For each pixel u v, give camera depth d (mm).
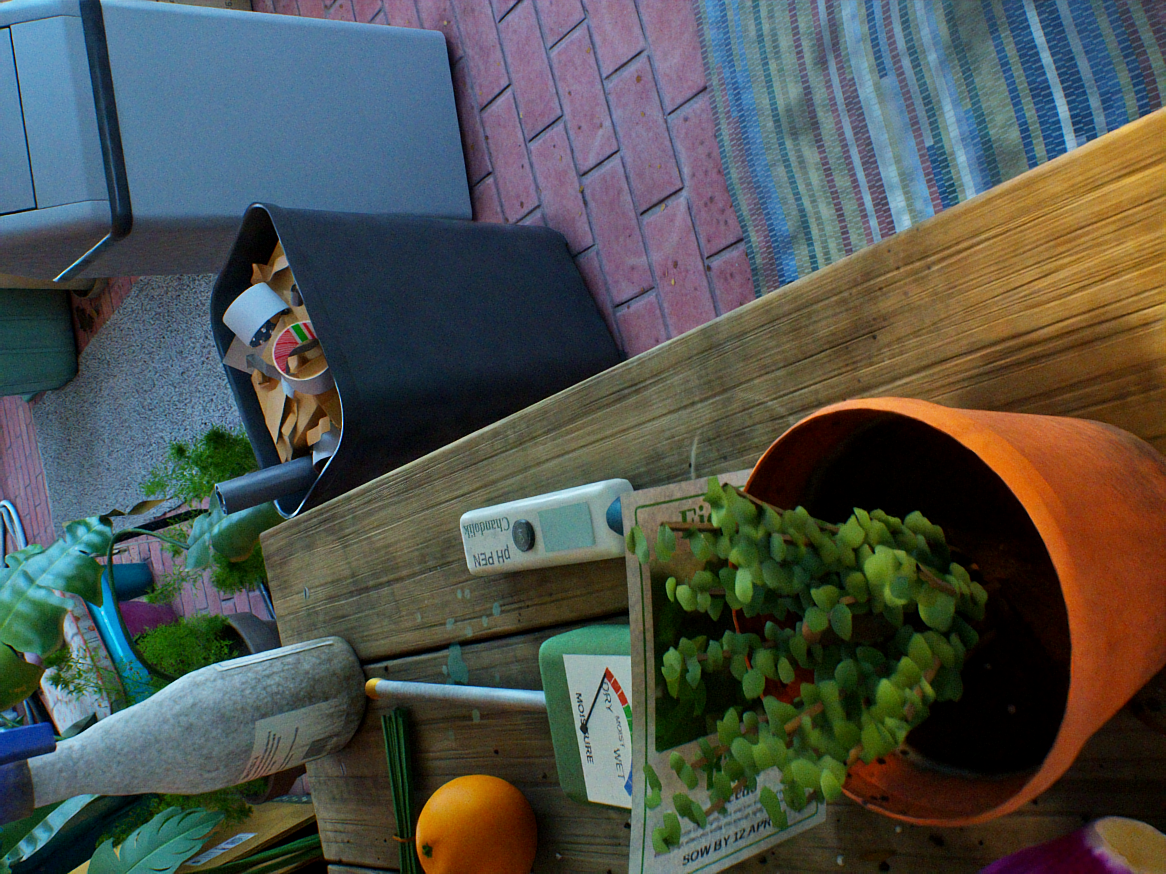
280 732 591
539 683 494
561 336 1725
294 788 3014
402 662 588
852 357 345
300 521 666
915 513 233
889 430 266
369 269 1598
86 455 4152
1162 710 283
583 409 448
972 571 246
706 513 321
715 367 390
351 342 1511
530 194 1928
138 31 1725
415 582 568
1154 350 275
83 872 3059
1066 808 306
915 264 324
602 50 1747
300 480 1618
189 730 566
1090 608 212
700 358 395
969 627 226
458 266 1693
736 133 1543
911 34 1322
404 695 563
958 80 1282
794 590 246
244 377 1741
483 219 2043
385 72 1967
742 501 214
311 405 1576
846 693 221
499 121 1973
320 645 619
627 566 306
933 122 1313
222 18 1805
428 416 1548
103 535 2489
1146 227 273
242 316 1592
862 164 1395
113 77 1696
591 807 474
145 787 577
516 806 487
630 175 1730
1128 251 277
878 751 198
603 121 1763
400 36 1992
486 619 521
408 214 1966
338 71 1915
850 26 1386
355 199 1909
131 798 2883
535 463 478
